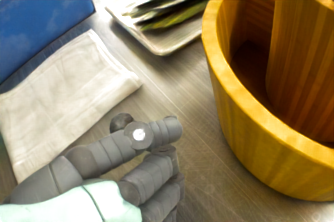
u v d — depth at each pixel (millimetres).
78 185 115
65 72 355
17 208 95
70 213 100
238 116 158
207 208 226
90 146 129
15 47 364
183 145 264
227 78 158
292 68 167
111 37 380
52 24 387
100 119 302
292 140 129
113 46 367
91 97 314
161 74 319
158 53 312
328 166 117
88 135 293
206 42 178
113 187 115
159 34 359
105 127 295
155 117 288
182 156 258
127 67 338
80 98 321
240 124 164
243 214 216
